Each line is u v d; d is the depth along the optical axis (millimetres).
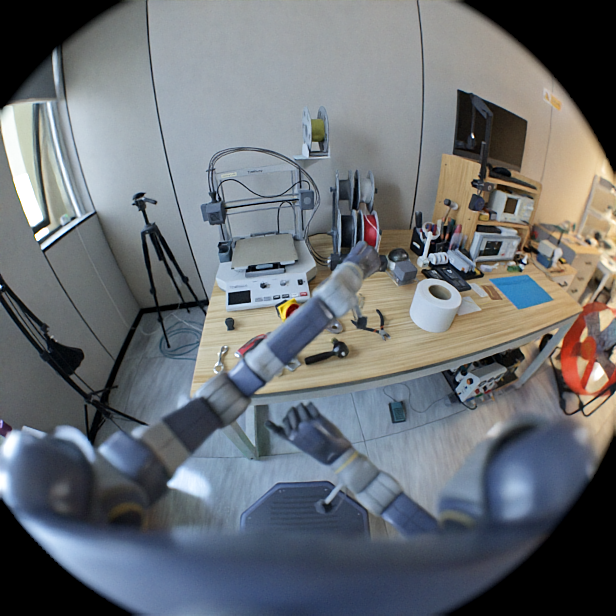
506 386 1063
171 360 1596
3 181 501
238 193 1110
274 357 404
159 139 1156
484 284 842
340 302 422
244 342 708
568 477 51
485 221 874
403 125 922
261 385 413
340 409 1256
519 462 86
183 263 1772
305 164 847
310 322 416
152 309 2011
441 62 656
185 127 854
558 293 745
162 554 51
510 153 808
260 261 872
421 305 663
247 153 985
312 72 748
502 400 1092
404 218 1275
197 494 903
